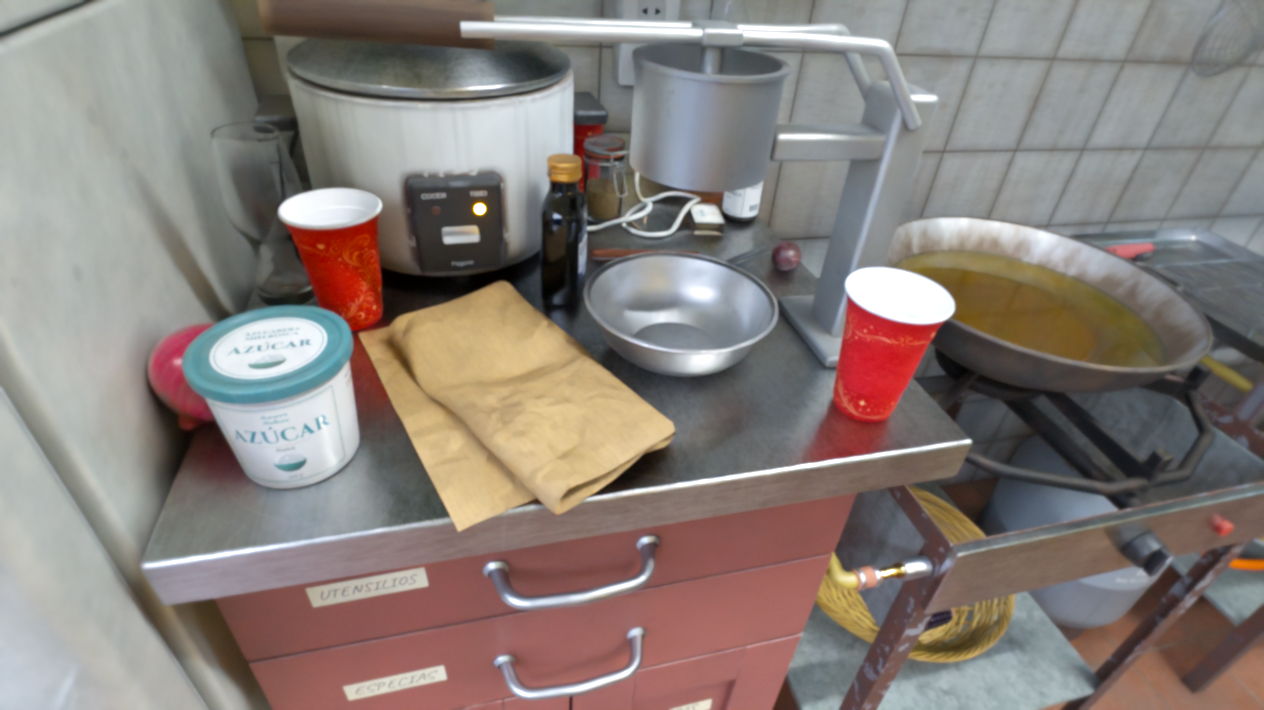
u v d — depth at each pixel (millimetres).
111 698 386
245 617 482
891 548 761
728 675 741
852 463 496
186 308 517
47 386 339
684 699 765
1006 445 1669
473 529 431
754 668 747
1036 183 1186
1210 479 903
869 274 519
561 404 488
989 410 1560
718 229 817
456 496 434
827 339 607
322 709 576
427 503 431
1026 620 1189
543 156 617
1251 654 1364
